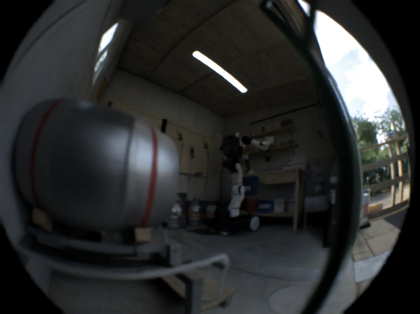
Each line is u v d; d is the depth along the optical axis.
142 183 0.297
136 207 0.289
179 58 1.796
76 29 0.177
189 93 2.815
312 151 1.890
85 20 0.184
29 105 0.134
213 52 1.609
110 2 0.224
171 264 0.342
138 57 1.742
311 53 0.097
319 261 0.486
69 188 0.179
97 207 0.223
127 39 1.312
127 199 0.267
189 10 0.929
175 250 0.362
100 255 0.276
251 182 2.065
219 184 3.097
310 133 1.963
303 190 1.877
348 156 0.066
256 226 1.781
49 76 0.192
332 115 0.082
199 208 2.105
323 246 0.662
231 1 0.747
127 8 0.394
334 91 0.080
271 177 1.927
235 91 2.491
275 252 0.882
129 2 0.352
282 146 2.173
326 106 0.088
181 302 0.346
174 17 1.031
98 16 0.246
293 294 0.284
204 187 2.796
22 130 0.098
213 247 1.146
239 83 1.994
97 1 0.141
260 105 2.784
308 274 0.399
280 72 1.669
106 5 0.220
